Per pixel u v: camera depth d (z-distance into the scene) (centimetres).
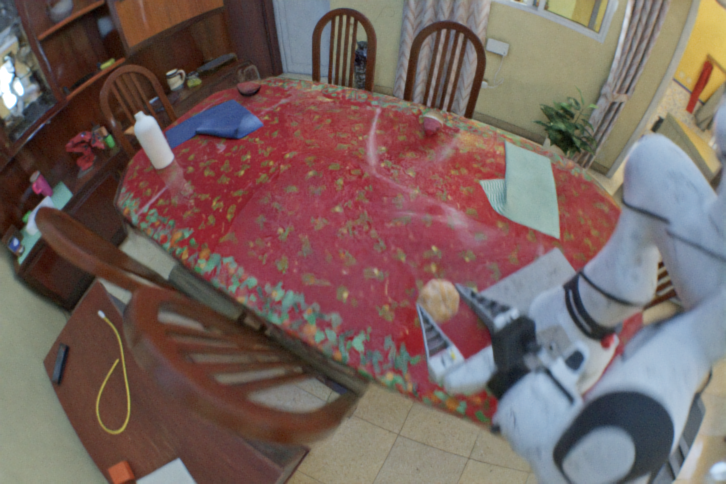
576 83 150.2
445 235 59.0
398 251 56.9
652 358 11.6
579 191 67.8
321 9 211.3
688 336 11.1
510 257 55.4
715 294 9.2
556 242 57.3
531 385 20.6
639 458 7.1
